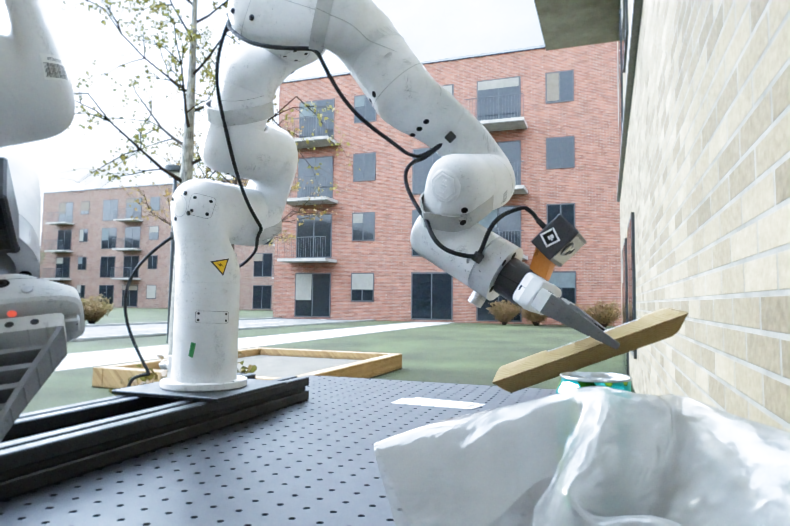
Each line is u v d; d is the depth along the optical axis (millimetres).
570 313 611
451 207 692
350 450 687
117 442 631
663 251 2752
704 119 1560
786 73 851
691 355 1873
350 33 705
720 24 1326
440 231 714
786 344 871
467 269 704
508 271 691
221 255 857
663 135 2668
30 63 378
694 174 1751
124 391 816
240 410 841
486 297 709
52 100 393
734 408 1240
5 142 400
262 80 839
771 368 953
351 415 897
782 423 897
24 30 376
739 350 1184
